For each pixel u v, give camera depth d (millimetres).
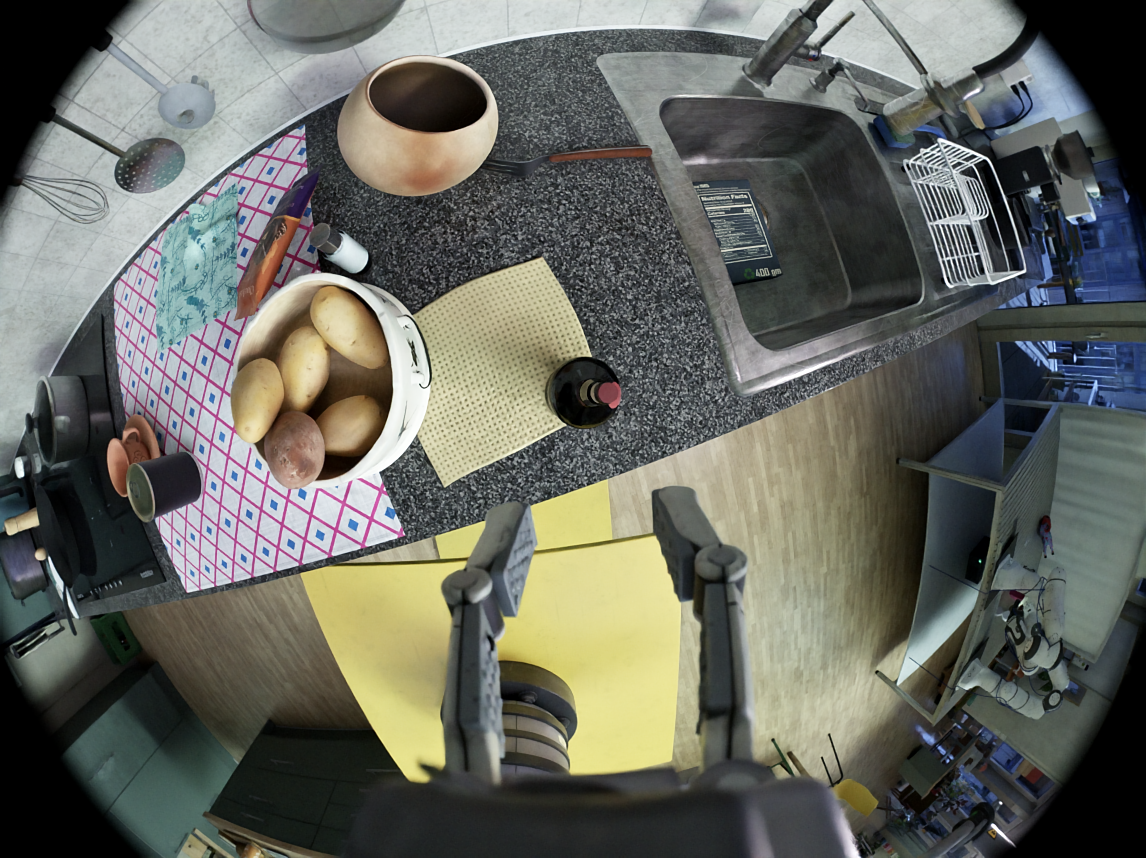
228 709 1294
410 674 454
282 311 311
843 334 421
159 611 1180
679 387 406
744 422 419
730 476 1404
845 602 1583
